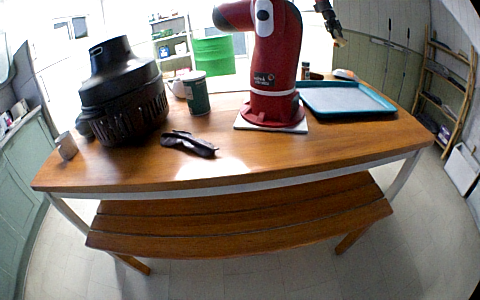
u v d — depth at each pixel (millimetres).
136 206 689
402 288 445
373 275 611
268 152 436
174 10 2706
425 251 532
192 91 564
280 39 392
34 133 1053
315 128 495
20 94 960
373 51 1225
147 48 3334
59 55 1214
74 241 936
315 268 766
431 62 972
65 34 1211
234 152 449
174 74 3504
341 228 516
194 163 433
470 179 491
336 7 1011
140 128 481
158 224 618
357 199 590
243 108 587
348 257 759
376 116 523
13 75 735
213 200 692
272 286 734
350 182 662
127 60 425
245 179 400
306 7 1406
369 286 569
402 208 871
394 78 1380
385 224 835
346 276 673
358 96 652
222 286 765
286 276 766
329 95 664
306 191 670
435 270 367
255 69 460
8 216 555
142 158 469
